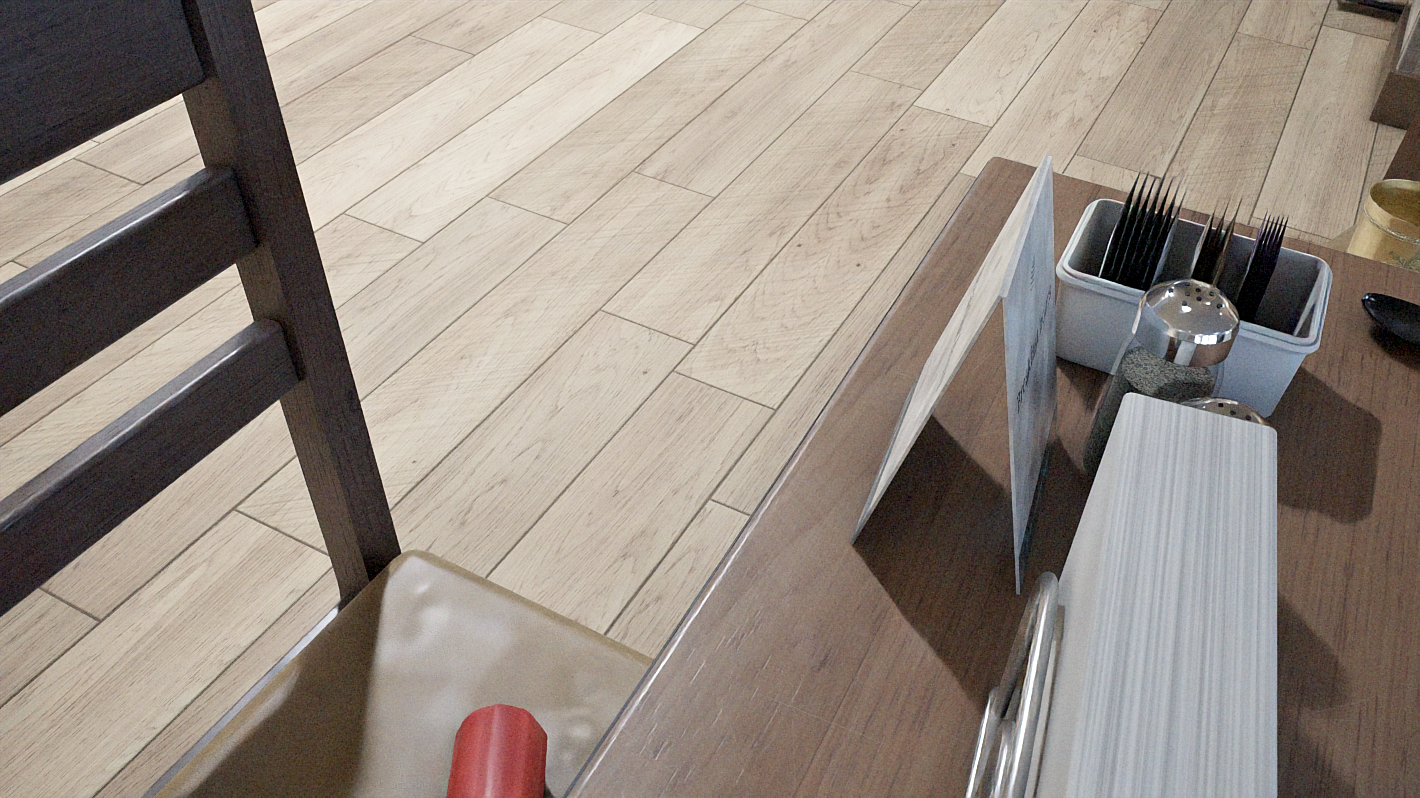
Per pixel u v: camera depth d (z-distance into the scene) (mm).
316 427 760
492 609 789
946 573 441
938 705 398
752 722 389
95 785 1190
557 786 696
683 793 369
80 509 624
